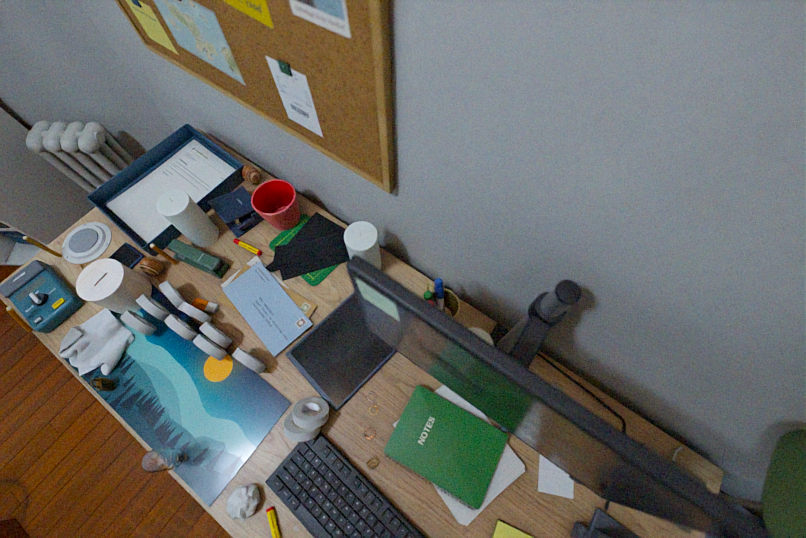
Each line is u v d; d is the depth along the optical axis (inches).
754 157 11.69
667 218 15.36
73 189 61.22
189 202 31.95
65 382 59.35
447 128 19.31
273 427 29.75
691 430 28.35
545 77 13.92
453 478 27.38
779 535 15.25
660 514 17.14
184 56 30.88
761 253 14.00
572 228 19.34
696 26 10.12
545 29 12.60
